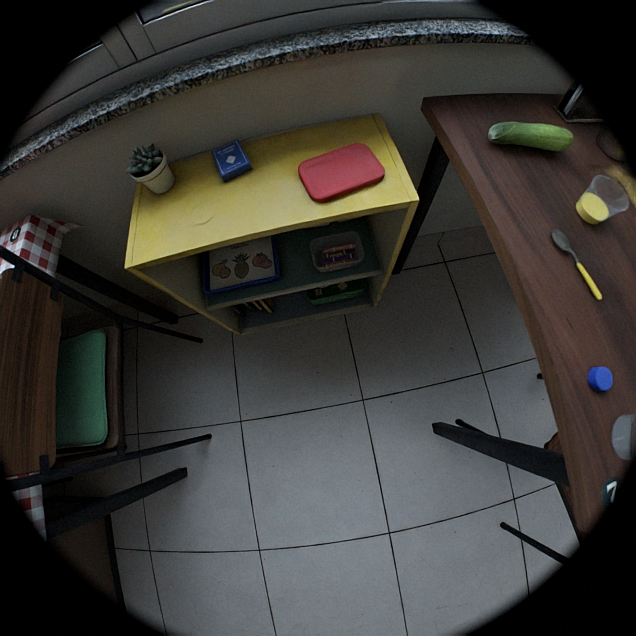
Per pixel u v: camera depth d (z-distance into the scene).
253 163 0.519
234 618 0.803
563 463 0.326
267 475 0.969
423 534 0.846
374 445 0.964
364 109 0.531
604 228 0.347
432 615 0.743
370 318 1.113
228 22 0.358
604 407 0.274
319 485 0.941
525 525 0.802
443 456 0.923
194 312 1.208
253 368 1.101
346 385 1.042
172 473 0.907
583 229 0.350
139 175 0.475
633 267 0.322
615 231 0.343
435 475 0.906
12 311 0.384
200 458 1.011
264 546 0.888
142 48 0.359
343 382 1.047
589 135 0.409
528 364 0.981
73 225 0.608
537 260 0.344
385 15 0.376
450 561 0.802
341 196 0.469
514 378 0.973
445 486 0.889
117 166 0.532
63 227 0.585
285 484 0.953
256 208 0.481
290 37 0.389
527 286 0.335
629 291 0.312
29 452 0.364
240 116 0.500
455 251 1.163
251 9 0.346
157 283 0.559
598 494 0.244
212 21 0.351
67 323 1.230
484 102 0.453
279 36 0.394
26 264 0.423
